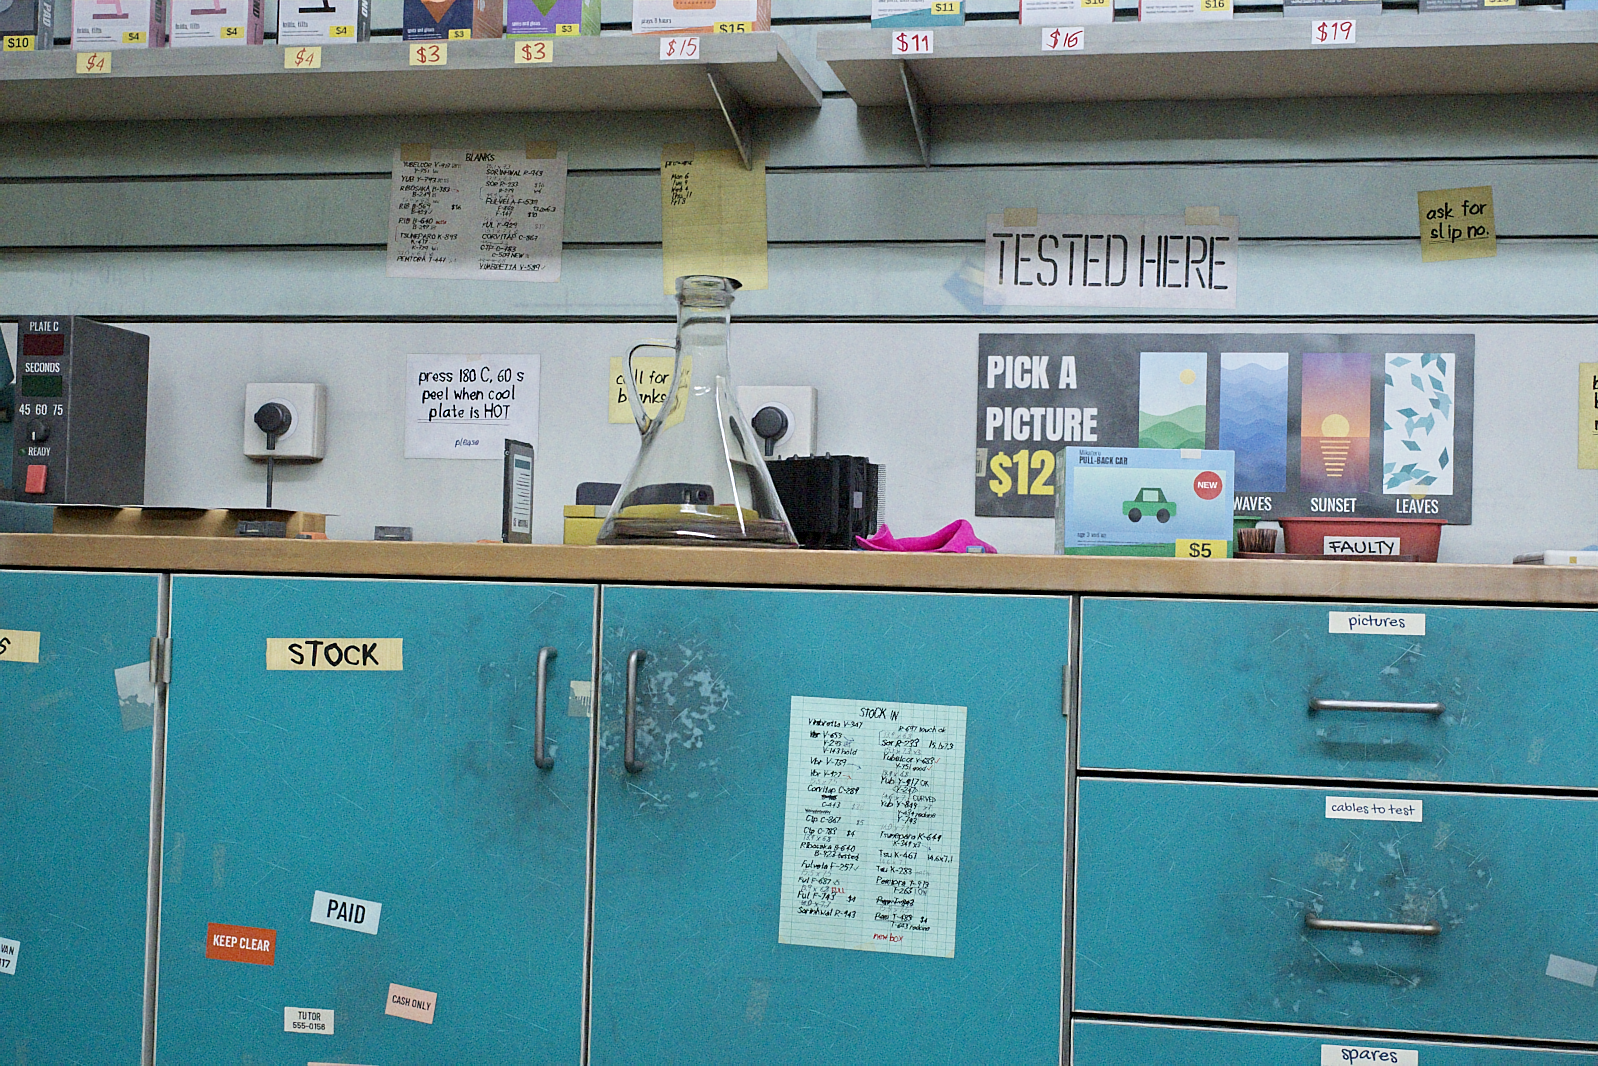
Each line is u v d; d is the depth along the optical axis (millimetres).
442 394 2509
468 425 2502
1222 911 1788
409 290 2517
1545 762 1743
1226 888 1788
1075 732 1835
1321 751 1777
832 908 1850
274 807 1952
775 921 1860
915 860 1838
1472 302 2286
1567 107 2275
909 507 2400
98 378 2330
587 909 1894
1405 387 2299
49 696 1999
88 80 2394
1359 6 2094
